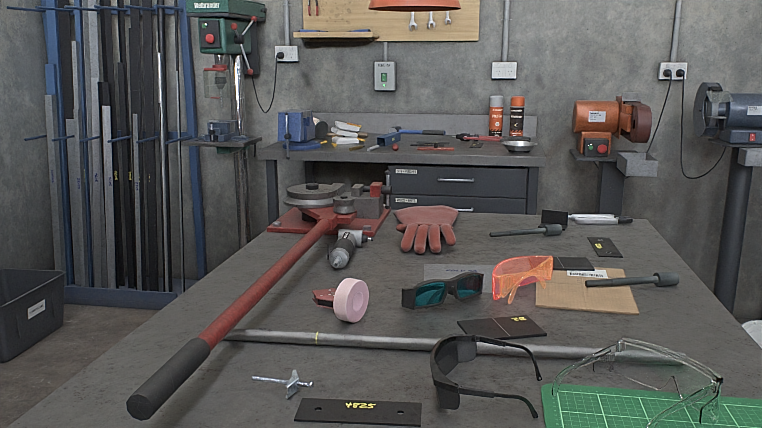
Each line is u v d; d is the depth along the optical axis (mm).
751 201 3214
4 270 3268
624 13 3106
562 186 3349
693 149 3201
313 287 1230
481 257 1410
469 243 1513
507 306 1137
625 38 3132
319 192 1622
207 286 1235
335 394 844
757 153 2674
